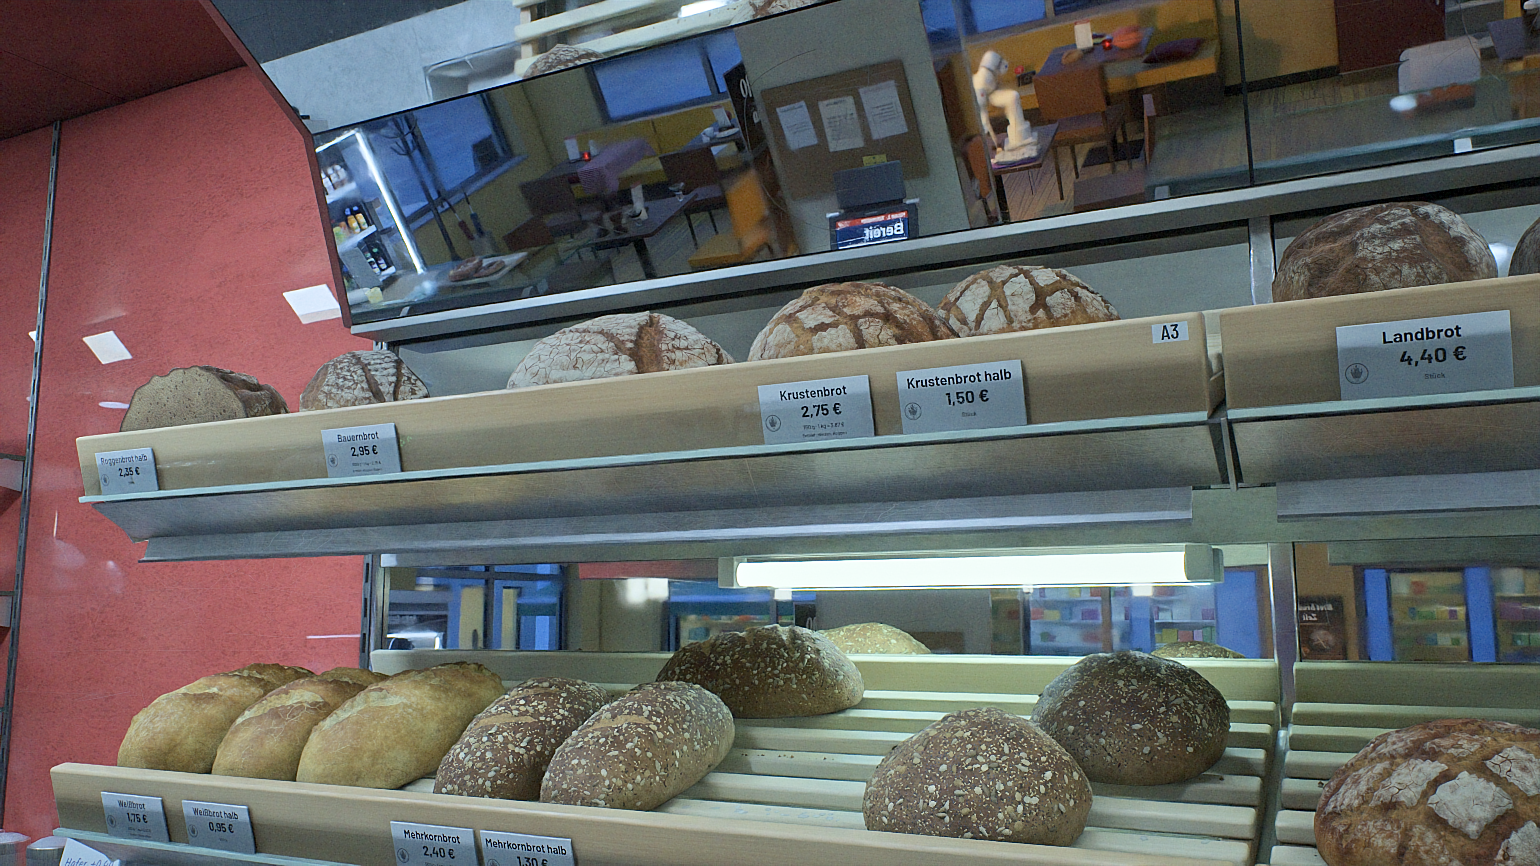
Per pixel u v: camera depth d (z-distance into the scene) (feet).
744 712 3.918
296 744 3.852
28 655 6.763
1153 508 2.722
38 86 6.782
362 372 4.686
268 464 3.766
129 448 4.053
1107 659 3.251
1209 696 3.184
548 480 3.332
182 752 4.025
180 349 6.483
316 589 5.791
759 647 3.963
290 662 5.810
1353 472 2.528
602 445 3.193
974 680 4.063
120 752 4.043
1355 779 2.494
